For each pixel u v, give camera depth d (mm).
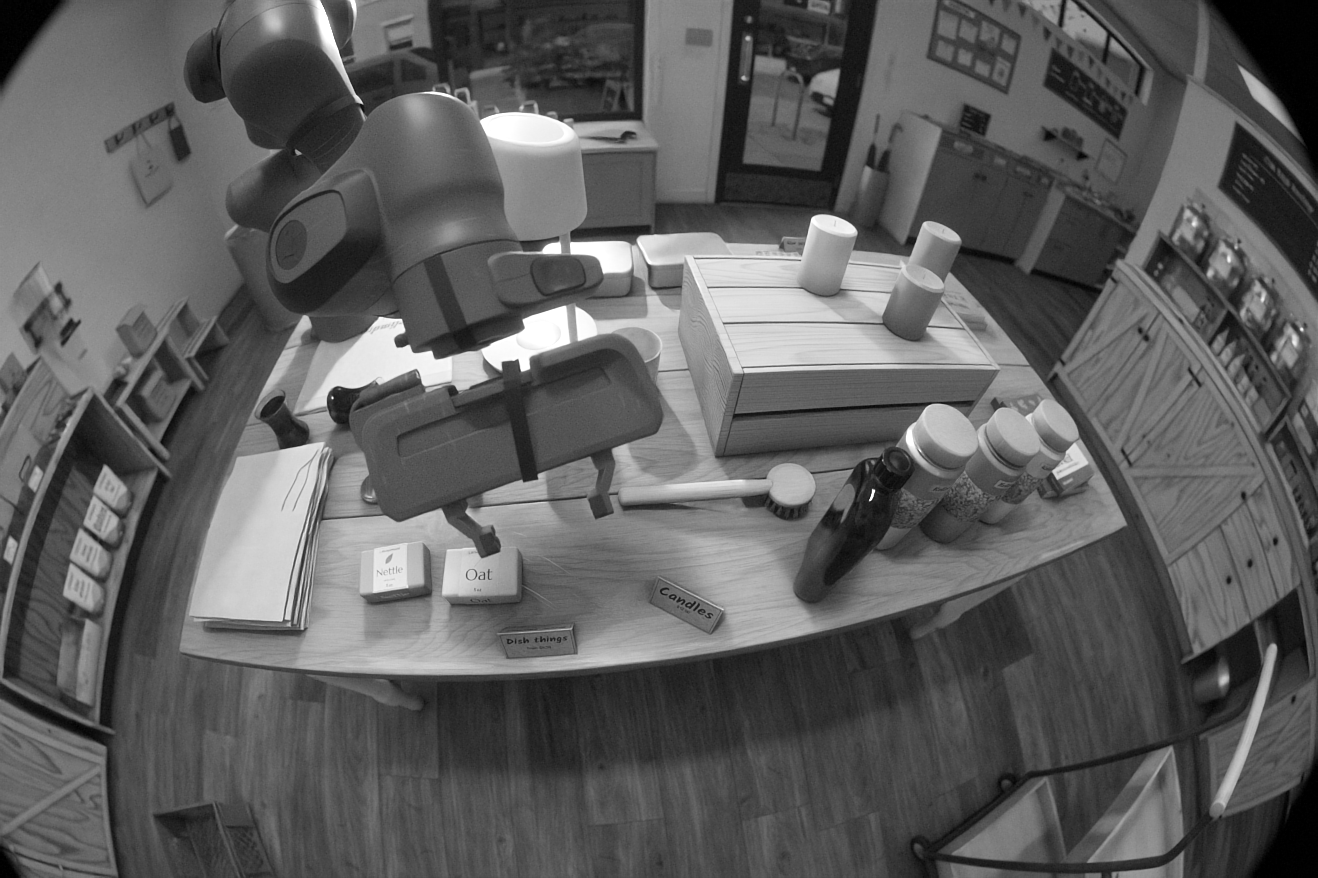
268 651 421
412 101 201
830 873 802
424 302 235
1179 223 850
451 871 802
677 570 510
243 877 548
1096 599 1187
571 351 272
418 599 479
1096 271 2650
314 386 683
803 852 849
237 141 1713
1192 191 738
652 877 828
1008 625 1178
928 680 1104
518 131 431
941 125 2077
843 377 502
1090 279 2739
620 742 1046
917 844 783
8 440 509
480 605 480
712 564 514
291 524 483
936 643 1170
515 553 489
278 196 495
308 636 440
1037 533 527
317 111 248
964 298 833
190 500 1411
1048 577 1267
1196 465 946
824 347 514
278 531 476
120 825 500
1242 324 616
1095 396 1573
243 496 504
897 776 947
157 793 680
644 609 483
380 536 524
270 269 219
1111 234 2272
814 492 528
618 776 992
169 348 1525
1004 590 1255
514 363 273
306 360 729
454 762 988
